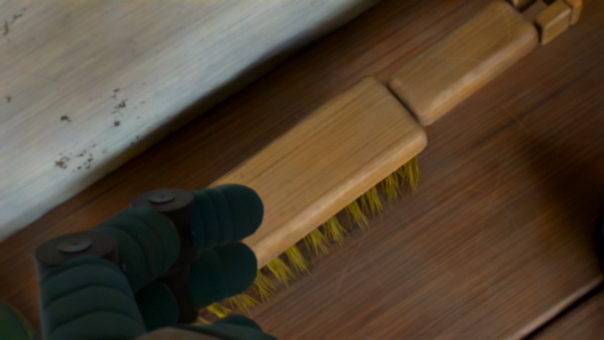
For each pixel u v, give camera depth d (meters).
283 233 0.316
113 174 0.414
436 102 0.328
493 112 0.388
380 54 0.415
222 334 0.100
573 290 0.343
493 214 0.365
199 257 0.184
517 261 0.353
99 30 0.333
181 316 0.180
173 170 0.408
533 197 0.365
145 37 0.351
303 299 0.365
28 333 0.328
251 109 0.415
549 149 0.374
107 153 0.400
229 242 0.189
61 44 0.327
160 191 0.175
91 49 0.339
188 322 0.182
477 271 0.355
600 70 0.386
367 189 0.328
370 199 0.360
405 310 0.353
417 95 0.330
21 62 0.323
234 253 0.186
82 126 0.374
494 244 0.359
